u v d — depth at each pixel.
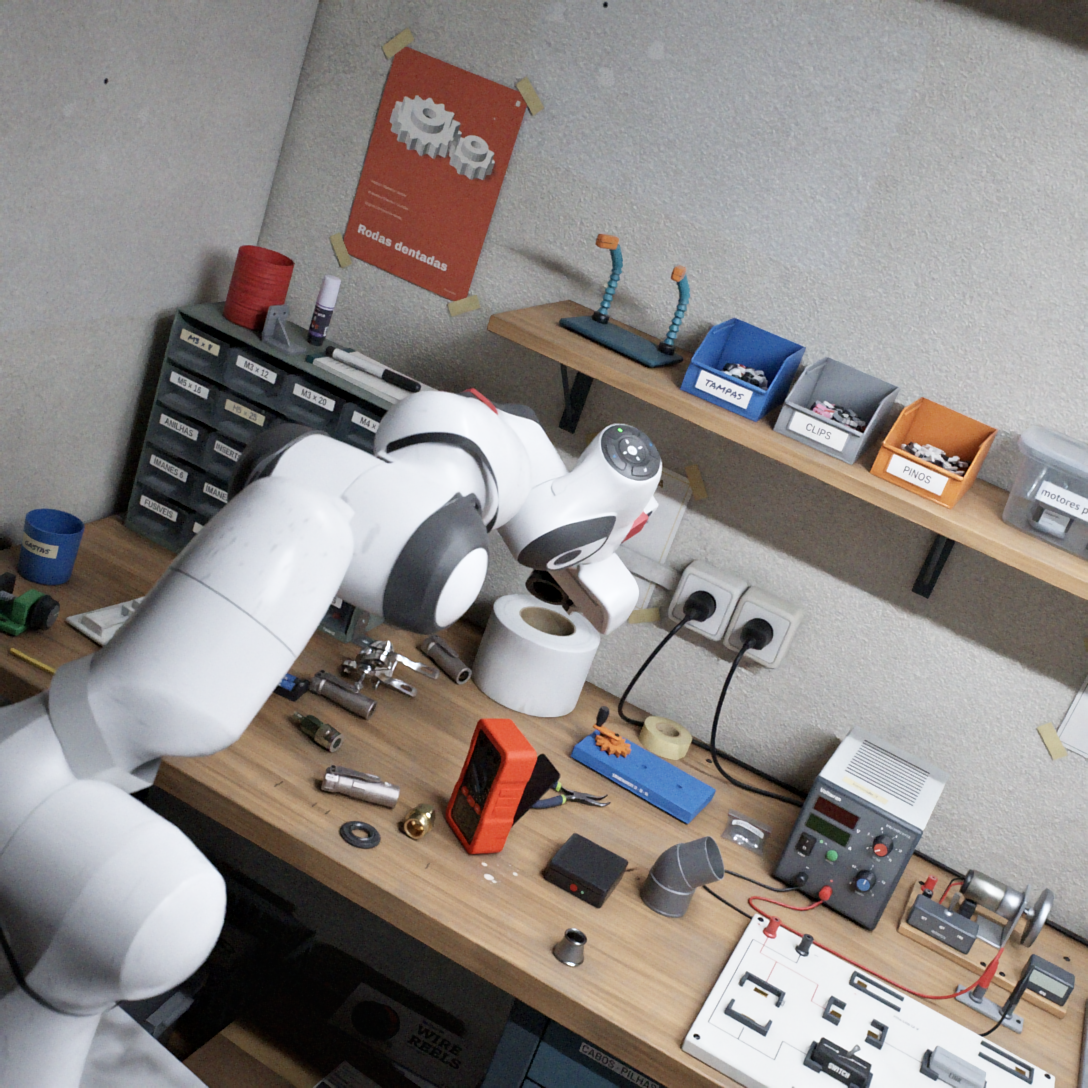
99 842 0.919
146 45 1.741
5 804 0.935
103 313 1.891
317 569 1.010
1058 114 1.701
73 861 0.911
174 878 0.915
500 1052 1.532
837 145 1.804
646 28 1.862
